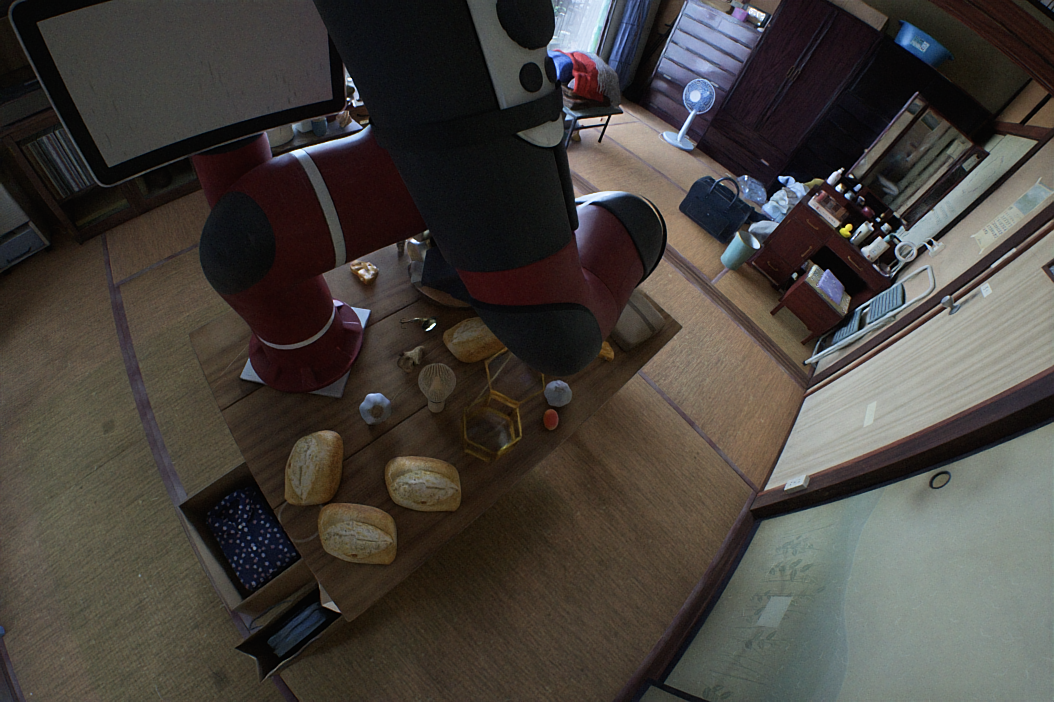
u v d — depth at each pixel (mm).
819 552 937
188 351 1194
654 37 3529
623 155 2879
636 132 3273
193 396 1119
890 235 1675
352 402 588
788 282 2430
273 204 283
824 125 2536
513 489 1264
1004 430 592
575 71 2272
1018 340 676
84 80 150
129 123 197
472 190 154
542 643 1015
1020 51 579
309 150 310
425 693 865
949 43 1726
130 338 1139
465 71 118
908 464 833
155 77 189
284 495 485
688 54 3101
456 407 631
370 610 954
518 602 1069
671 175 2912
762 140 3004
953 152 1372
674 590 1191
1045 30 483
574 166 2551
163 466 970
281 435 528
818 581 845
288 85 276
